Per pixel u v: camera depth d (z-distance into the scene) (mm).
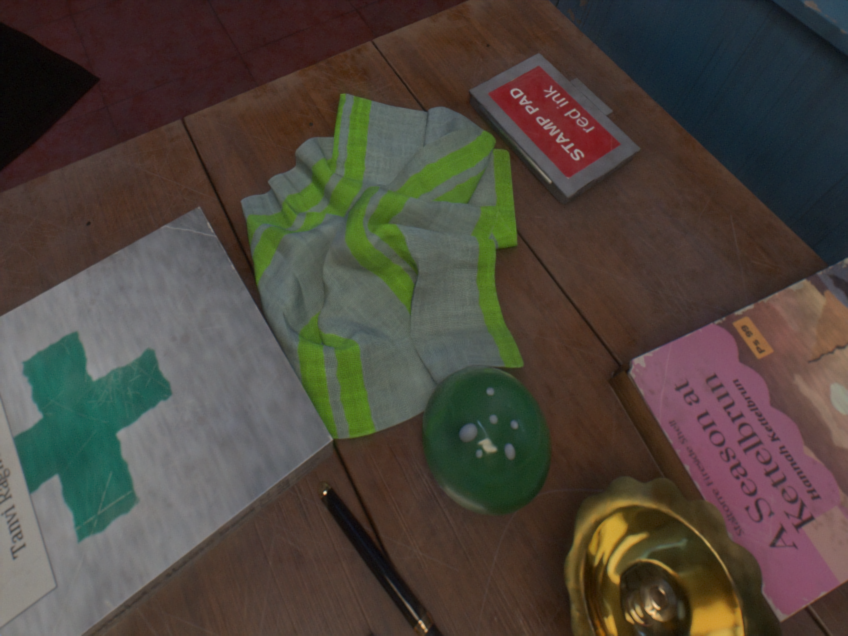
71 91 1462
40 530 338
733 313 423
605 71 595
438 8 1678
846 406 390
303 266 446
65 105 1437
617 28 646
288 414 376
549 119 538
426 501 378
